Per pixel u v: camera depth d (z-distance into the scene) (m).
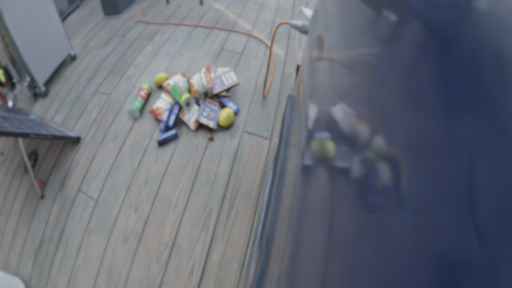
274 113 1.127
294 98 0.567
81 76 1.259
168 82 1.131
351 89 0.146
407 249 0.054
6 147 0.953
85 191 0.875
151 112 1.052
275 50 1.393
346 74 0.162
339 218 0.125
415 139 0.062
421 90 0.060
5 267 0.587
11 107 0.954
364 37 0.126
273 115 1.120
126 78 1.230
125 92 1.172
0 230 0.677
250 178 0.952
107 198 0.870
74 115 1.089
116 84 1.206
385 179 0.081
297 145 0.363
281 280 0.212
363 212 0.096
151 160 0.971
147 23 1.555
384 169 0.084
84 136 1.019
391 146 0.080
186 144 1.018
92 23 1.654
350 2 0.163
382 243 0.071
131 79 1.224
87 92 1.179
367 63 0.119
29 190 0.837
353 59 0.148
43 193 0.840
